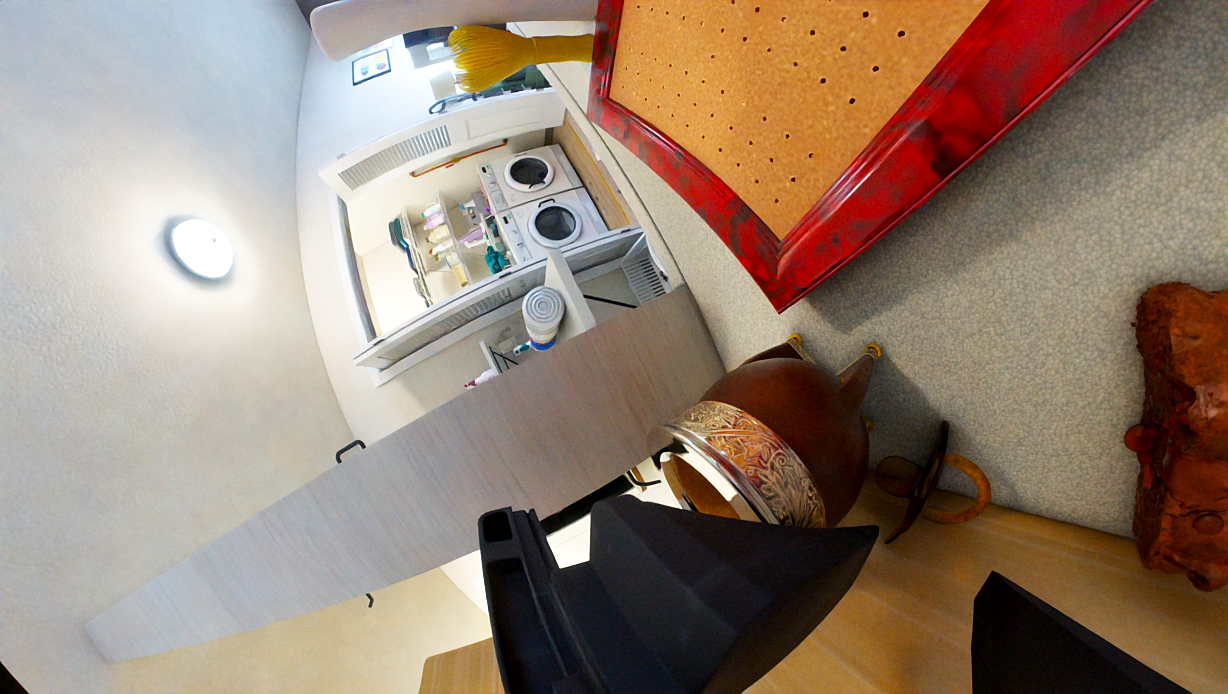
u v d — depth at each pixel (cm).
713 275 17.7
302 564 9.6
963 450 5.5
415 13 5.3
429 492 14.6
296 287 96.8
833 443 6.1
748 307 16.2
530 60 11.8
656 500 178.6
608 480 18.5
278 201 79.5
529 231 189.1
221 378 38.9
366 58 102.3
